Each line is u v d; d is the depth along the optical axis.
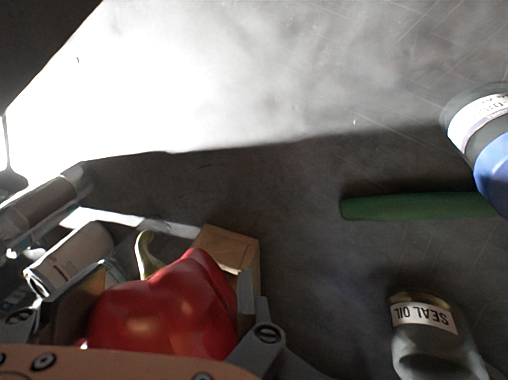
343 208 0.252
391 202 0.229
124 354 0.070
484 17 0.170
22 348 0.072
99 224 0.539
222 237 0.360
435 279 0.259
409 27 0.190
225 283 0.143
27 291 1.200
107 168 0.453
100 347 0.106
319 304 0.349
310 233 0.307
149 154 0.385
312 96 0.242
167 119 0.339
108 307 0.115
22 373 0.062
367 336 0.332
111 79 0.357
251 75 0.261
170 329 0.111
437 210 0.209
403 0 0.185
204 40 0.269
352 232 0.281
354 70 0.217
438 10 0.179
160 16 0.282
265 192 0.314
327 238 0.299
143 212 0.457
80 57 0.368
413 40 0.192
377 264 0.283
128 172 0.429
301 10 0.217
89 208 0.548
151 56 0.309
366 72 0.214
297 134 0.264
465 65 0.184
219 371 0.064
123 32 0.314
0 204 0.790
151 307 0.116
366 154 0.241
